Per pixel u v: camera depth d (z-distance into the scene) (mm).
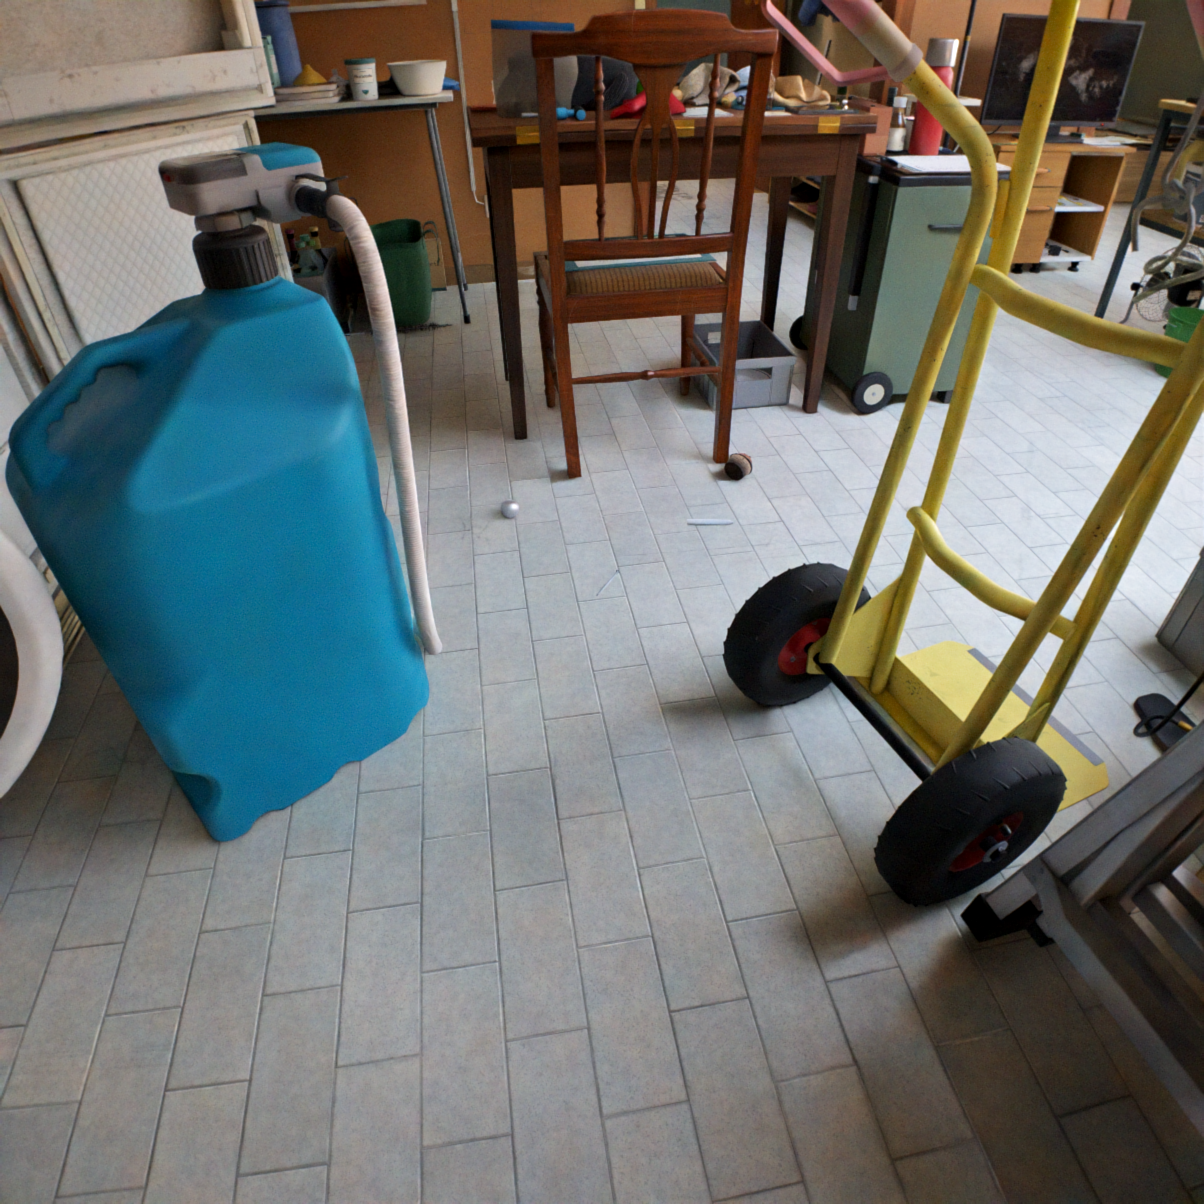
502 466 1933
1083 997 891
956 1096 814
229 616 916
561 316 1655
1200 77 4717
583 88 1723
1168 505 1747
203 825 1113
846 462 1919
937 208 1810
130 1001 909
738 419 2116
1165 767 701
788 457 1943
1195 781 681
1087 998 890
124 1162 771
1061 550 1612
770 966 939
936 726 1195
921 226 1833
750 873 1041
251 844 1088
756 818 1110
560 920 993
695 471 1895
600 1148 787
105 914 1000
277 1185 759
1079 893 795
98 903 1013
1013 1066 835
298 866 1059
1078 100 2862
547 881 1038
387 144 2781
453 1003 911
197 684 929
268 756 1058
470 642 1420
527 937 976
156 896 1022
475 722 1266
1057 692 926
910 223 1824
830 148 1693
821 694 1300
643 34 1283
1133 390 2257
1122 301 2925
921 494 1796
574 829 1102
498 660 1381
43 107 1121
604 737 1236
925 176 1758
